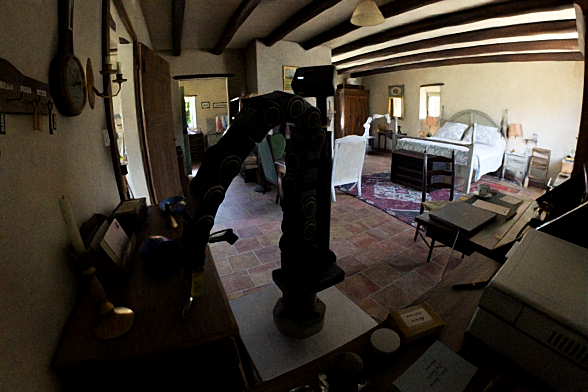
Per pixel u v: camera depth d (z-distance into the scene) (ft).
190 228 1.293
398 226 8.325
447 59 14.738
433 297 1.805
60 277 1.376
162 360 1.283
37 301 1.011
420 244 6.989
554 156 10.174
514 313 1.012
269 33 11.924
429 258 5.935
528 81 10.757
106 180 3.052
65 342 1.062
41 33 1.225
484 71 13.496
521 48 8.286
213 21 9.457
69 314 1.341
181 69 13.265
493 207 3.458
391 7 7.609
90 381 1.057
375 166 18.130
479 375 1.012
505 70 12.021
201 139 21.968
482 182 13.051
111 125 3.312
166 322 1.413
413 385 1.081
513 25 6.850
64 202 1.015
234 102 15.313
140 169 6.655
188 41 11.725
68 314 1.327
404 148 14.607
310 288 1.910
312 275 1.932
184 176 10.501
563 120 9.236
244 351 2.699
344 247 7.234
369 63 19.072
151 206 3.651
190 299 1.615
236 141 1.205
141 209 2.949
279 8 8.689
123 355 1.095
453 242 2.869
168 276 1.927
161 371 1.330
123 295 1.621
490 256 2.296
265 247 7.448
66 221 1.035
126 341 1.198
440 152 12.214
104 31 2.812
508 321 1.045
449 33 9.769
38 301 1.021
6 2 0.738
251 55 13.589
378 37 11.562
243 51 14.671
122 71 5.639
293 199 1.770
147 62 6.191
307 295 1.916
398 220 8.805
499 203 3.607
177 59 12.963
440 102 17.775
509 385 0.871
